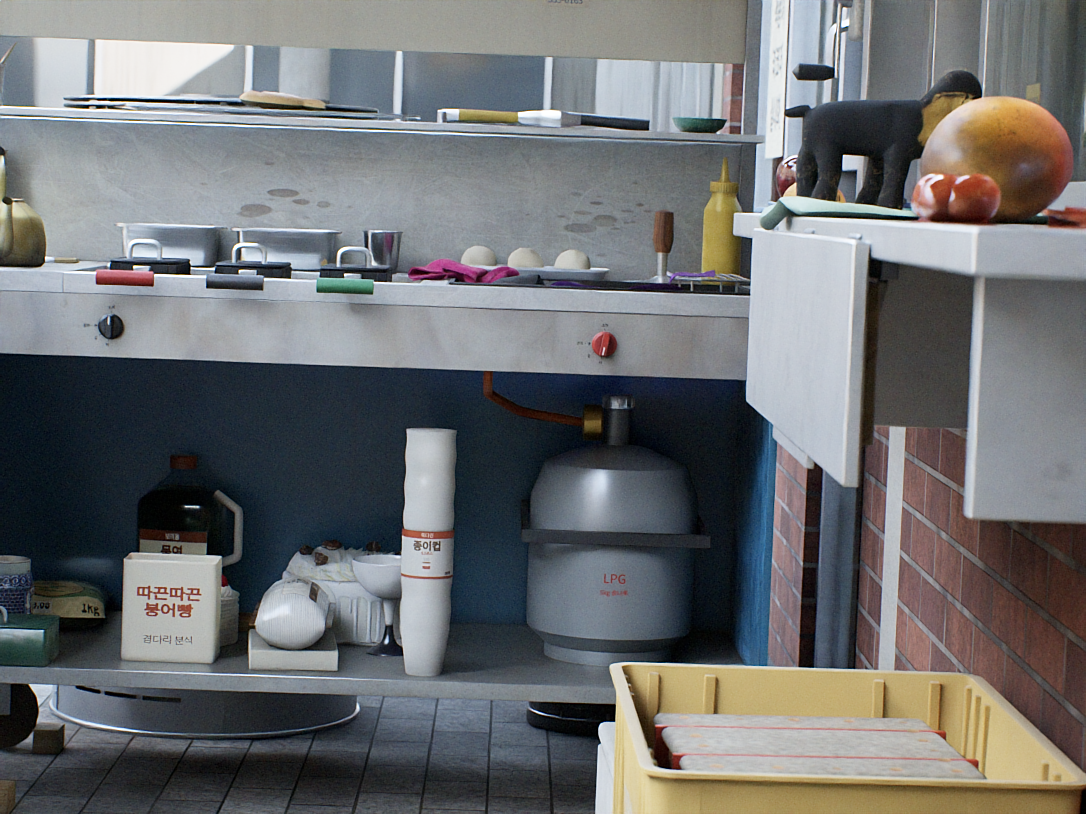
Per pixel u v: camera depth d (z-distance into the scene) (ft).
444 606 13.000
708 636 14.537
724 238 14.179
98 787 13.674
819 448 7.764
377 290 12.675
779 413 8.942
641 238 14.550
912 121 9.848
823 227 8.324
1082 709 8.186
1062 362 6.070
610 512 13.337
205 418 14.580
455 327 12.693
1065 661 8.456
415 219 14.528
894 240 6.760
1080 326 6.064
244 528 14.630
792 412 8.535
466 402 14.590
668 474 13.482
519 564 14.664
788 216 9.293
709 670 9.429
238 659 13.287
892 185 9.864
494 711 16.091
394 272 14.170
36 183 14.489
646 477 13.405
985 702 9.122
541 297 12.686
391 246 14.119
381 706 16.115
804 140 9.922
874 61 11.749
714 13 14.439
